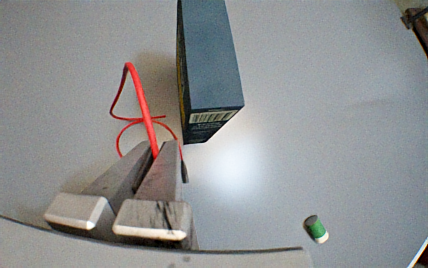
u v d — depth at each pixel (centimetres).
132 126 29.4
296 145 34.1
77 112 28.0
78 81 28.5
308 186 33.6
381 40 45.1
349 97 38.3
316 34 39.0
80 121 27.9
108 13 30.9
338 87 38.0
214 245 29.4
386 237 36.4
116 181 6.5
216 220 30.0
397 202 38.3
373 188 36.8
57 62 28.0
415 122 43.7
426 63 51.4
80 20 29.7
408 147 41.4
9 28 26.4
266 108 33.9
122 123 29.2
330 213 33.9
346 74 39.1
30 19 27.6
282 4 38.5
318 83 37.0
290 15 38.3
